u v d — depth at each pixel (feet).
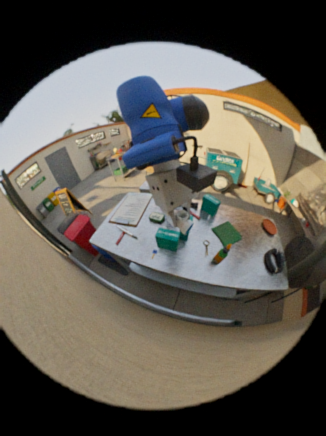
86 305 1.073
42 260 1.313
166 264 1.510
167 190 0.557
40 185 8.042
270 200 5.241
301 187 2.433
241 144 5.286
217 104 3.559
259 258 1.221
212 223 1.865
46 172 8.269
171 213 0.692
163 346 0.731
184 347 0.754
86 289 1.872
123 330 0.885
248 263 1.237
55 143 7.517
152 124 0.339
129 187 9.156
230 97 2.443
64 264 2.698
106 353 0.342
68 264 3.254
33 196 7.447
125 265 3.231
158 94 0.242
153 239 1.827
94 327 0.645
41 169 7.376
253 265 1.188
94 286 2.724
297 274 0.598
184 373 0.240
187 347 0.756
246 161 6.130
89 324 0.648
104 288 3.424
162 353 0.563
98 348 0.360
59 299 0.708
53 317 0.374
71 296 1.019
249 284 1.031
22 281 0.368
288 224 4.029
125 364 0.287
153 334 1.058
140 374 0.211
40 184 7.997
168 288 3.677
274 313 1.525
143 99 0.251
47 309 0.399
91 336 0.471
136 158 0.340
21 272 0.443
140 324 1.345
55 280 1.085
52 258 2.110
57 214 8.854
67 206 5.681
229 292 2.510
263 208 5.497
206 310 2.849
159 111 0.306
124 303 2.593
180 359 0.465
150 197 2.615
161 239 1.471
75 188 12.694
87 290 1.847
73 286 1.474
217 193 7.060
